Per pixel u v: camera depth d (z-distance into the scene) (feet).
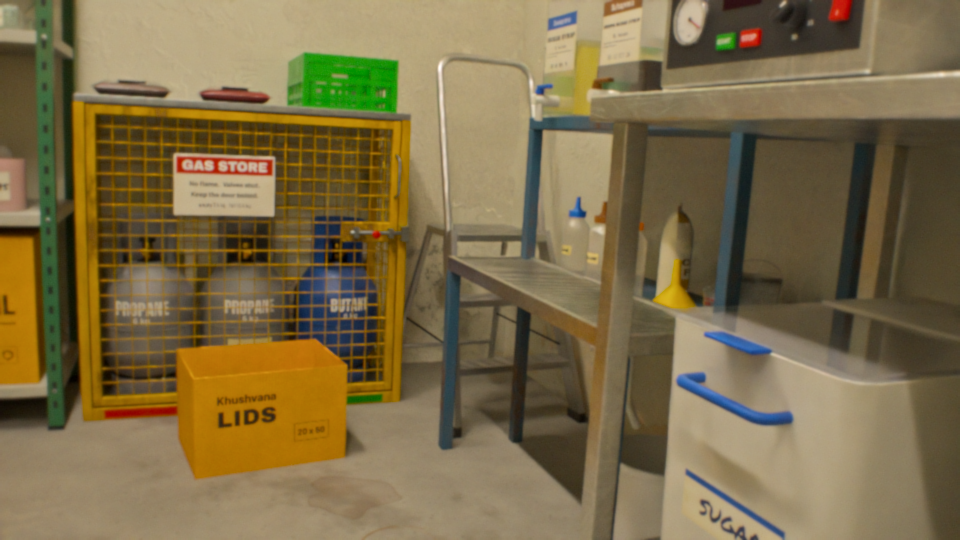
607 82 4.985
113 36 7.394
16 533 4.765
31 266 6.232
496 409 7.654
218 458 5.768
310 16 8.024
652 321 4.399
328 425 6.158
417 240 8.875
